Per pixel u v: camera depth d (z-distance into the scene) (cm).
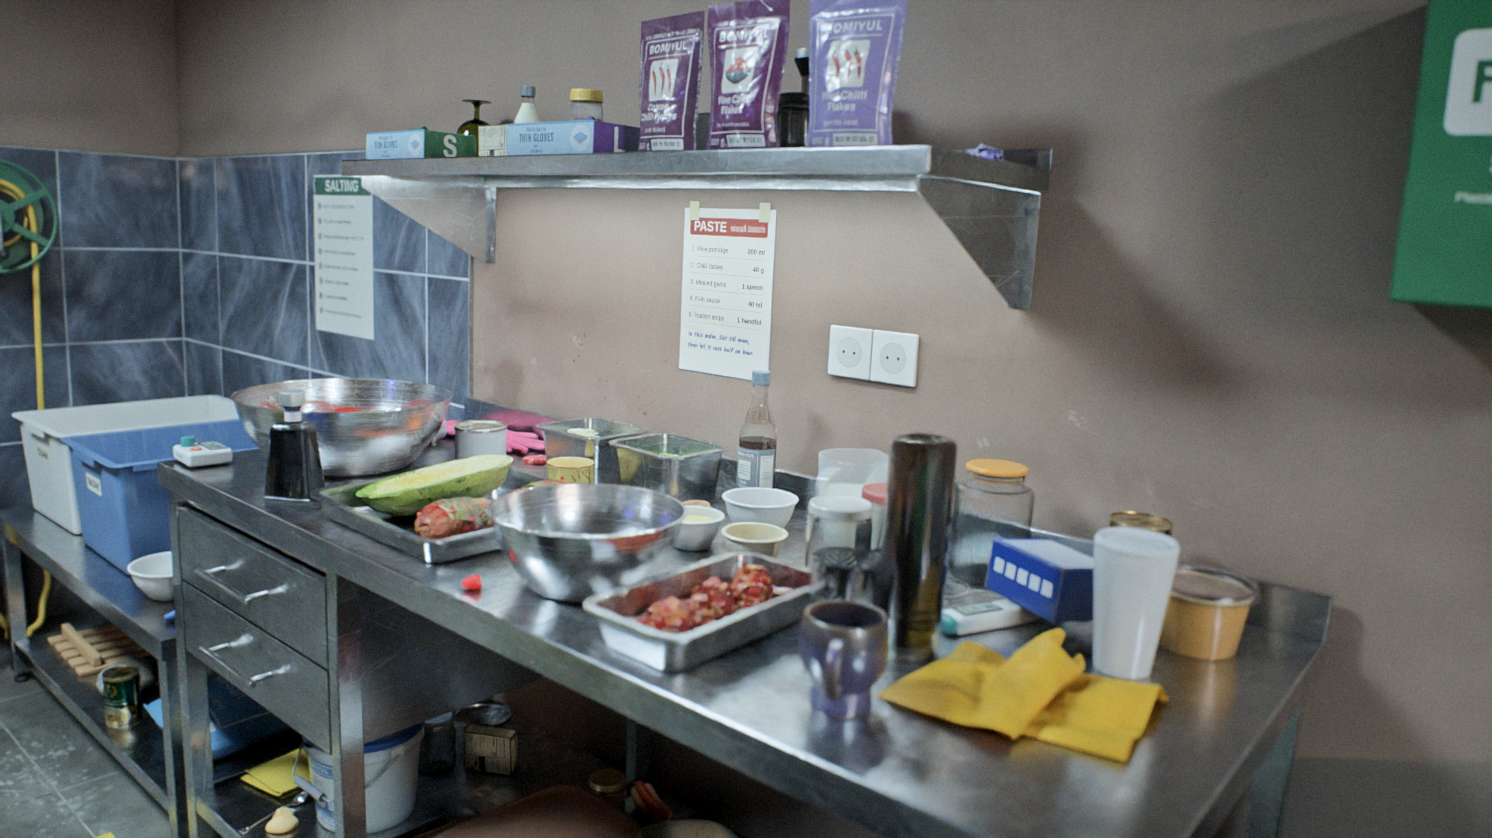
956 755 93.1
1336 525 125.7
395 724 164.6
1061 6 141.6
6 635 281.7
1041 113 145.1
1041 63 144.3
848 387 171.6
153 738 229.7
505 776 209.9
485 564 139.4
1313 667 120.1
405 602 133.8
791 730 96.4
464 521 142.6
